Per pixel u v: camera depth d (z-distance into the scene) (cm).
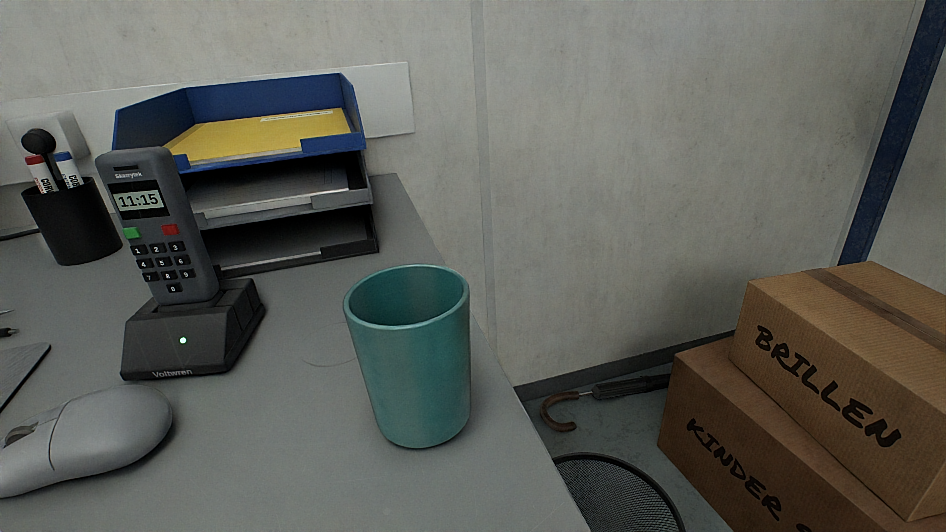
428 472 27.9
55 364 40.2
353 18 78.9
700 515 97.8
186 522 25.8
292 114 75.2
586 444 116.8
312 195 54.3
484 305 113.3
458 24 83.9
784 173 122.1
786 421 82.1
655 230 118.1
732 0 96.6
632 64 96.7
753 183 120.5
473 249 105.5
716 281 132.8
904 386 61.7
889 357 66.7
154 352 37.0
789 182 124.0
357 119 52.2
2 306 50.8
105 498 27.5
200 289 38.5
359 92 83.2
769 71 106.8
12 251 66.0
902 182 125.8
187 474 28.8
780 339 82.6
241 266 55.0
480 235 104.5
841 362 70.8
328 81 77.7
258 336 42.2
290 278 52.4
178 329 37.6
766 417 83.2
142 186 34.0
